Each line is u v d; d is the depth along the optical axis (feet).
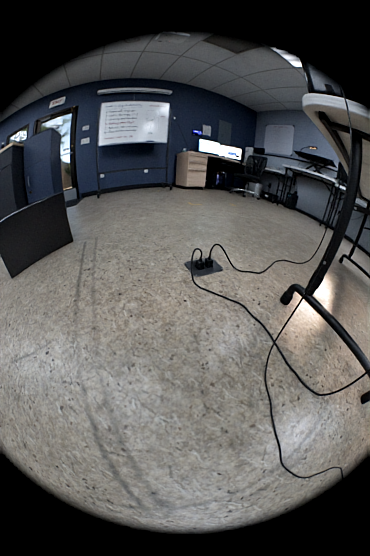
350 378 0.671
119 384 0.799
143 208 4.121
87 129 4.681
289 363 0.939
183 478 0.345
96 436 0.485
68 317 1.139
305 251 2.708
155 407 0.717
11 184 1.523
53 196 1.616
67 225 2.103
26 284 1.382
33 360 0.731
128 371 0.881
